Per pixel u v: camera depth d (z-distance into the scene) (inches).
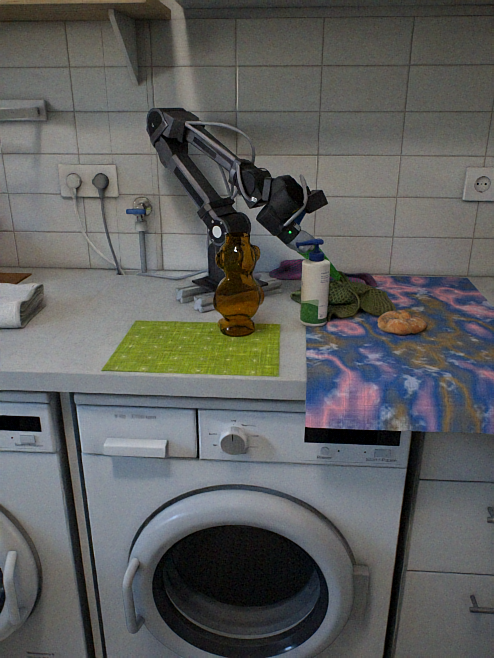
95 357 39.85
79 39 52.54
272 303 50.38
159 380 37.23
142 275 58.51
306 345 41.62
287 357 39.81
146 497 42.41
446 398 35.43
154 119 49.57
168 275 58.47
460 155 53.82
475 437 39.15
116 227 58.89
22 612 44.71
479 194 54.62
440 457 39.94
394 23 50.17
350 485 40.67
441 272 58.11
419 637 46.36
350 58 51.46
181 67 52.78
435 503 41.41
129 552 44.58
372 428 35.45
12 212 59.12
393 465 39.51
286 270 58.37
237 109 53.77
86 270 60.23
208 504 40.49
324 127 53.79
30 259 60.89
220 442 38.88
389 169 54.76
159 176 56.63
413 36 50.44
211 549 59.01
